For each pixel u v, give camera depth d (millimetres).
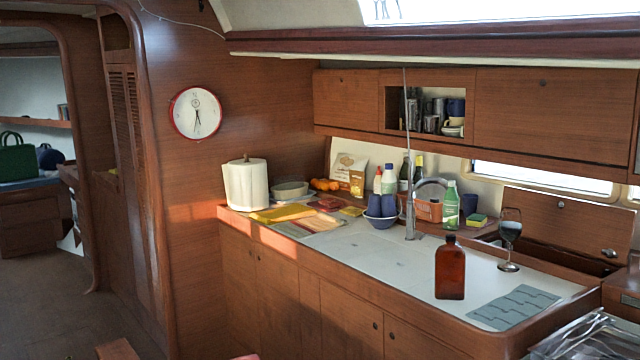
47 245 4850
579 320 1517
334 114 2851
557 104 1809
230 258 2722
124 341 1713
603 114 1691
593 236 1865
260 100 2797
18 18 3339
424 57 1668
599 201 1988
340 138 3028
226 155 2733
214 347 2889
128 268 3421
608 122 1682
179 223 2642
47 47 4368
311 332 2162
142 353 3057
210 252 2774
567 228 1940
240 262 2627
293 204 2688
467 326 1446
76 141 3655
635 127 1619
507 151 2002
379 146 2817
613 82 1650
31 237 4760
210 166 2690
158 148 2513
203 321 2820
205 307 2813
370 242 2170
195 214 2686
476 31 1479
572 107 1769
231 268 2733
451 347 1508
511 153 1989
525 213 2076
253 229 2431
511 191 2124
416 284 1762
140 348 3111
